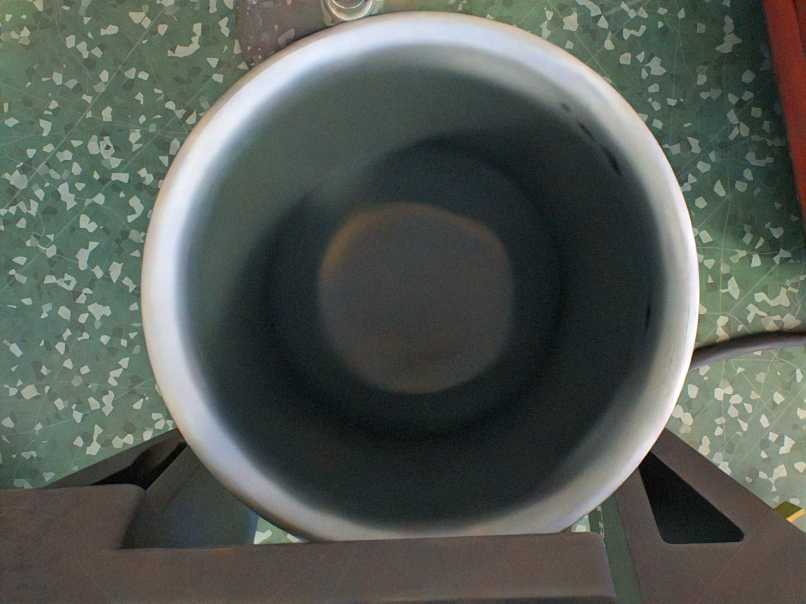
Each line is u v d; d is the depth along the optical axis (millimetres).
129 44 182
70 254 182
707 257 181
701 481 104
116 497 82
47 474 181
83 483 99
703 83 181
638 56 182
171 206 92
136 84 182
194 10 182
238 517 117
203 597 71
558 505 91
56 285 182
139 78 182
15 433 181
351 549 73
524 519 92
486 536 73
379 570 71
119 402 181
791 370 180
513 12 182
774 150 181
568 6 182
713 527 103
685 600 90
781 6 158
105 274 182
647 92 181
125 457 107
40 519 81
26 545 78
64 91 182
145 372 181
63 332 181
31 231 182
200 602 70
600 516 116
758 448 180
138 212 182
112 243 182
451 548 72
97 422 181
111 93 182
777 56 162
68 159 182
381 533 93
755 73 181
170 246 93
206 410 94
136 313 181
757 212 181
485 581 69
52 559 76
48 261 182
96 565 75
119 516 80
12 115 182
